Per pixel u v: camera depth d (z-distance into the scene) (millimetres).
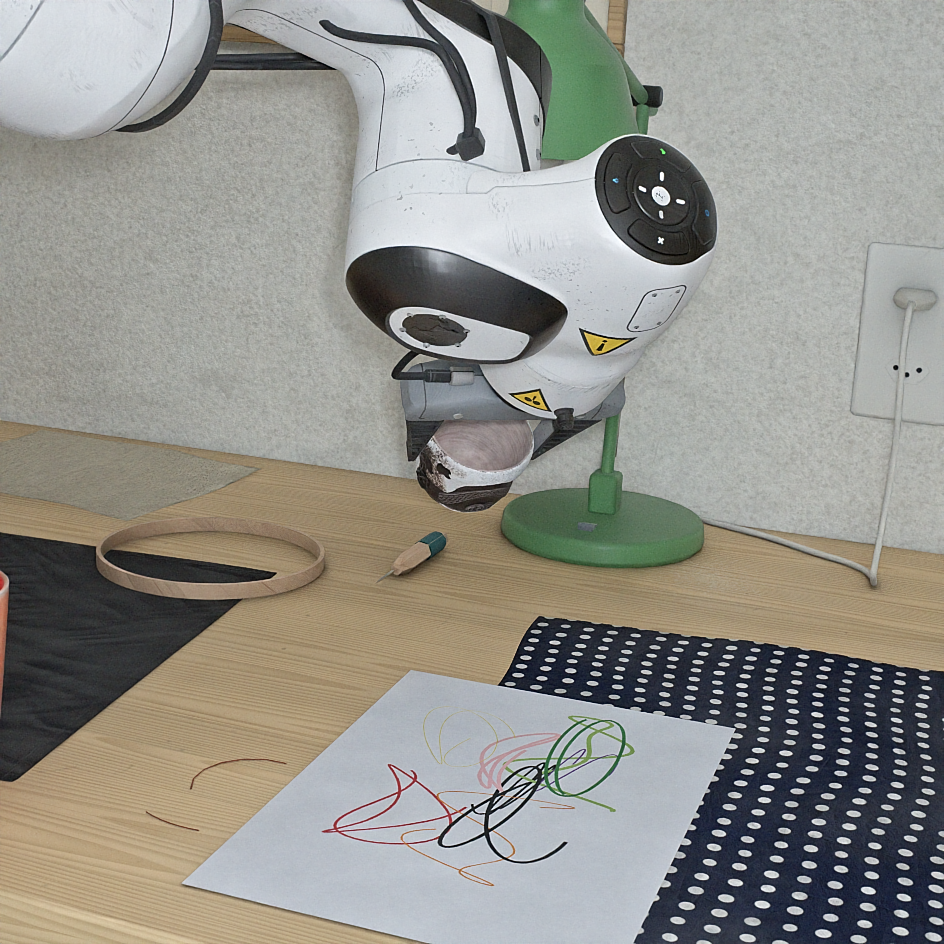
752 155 1319
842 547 1329
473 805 838
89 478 1416
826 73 1285
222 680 988
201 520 1280
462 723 940
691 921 736
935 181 1275
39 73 609
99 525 1285
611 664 1046
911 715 986
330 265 1469
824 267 1320
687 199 760
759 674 1041
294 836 795
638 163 754
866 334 1312
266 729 921
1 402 1626
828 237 1313
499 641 1078
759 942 720
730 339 1360
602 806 845
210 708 946
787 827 833
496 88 789
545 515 1300
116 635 1048
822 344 1335
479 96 783
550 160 1000
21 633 1042
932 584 1244
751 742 936
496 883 760
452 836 804
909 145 1276
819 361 1339
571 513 1304
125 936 710
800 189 1312
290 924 717
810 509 1369
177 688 972
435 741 914
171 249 1521
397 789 852
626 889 761
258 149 1467
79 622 1068
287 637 1065
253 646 1046
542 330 780
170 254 1522
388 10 766
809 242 1319
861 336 1314
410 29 779
